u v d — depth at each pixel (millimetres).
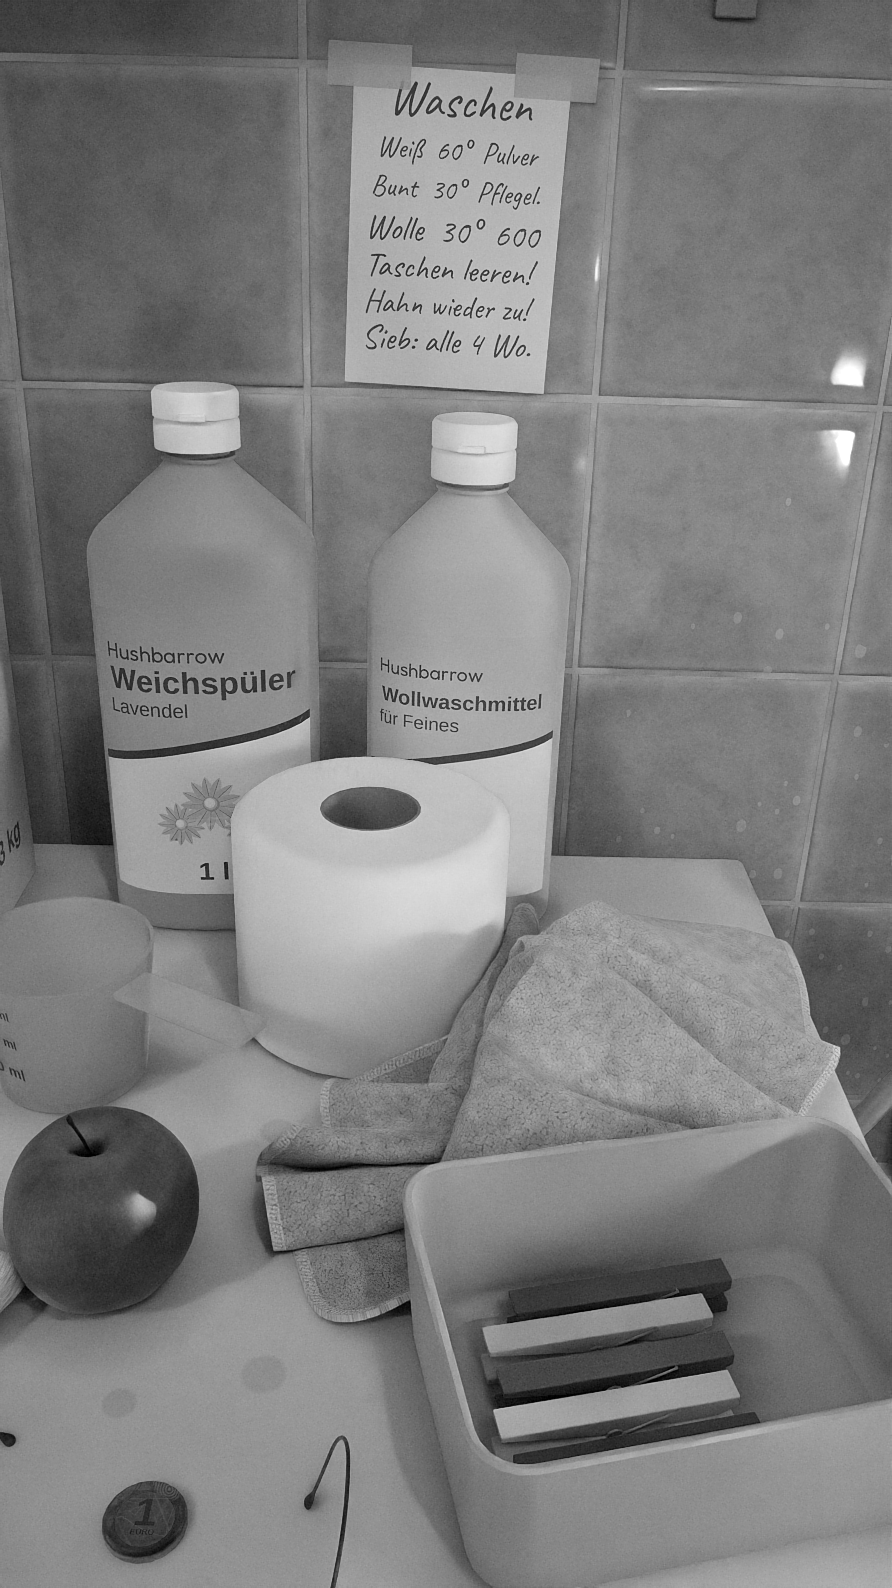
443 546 552
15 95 614
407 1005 508
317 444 688
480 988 516
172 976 590
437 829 516
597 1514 314
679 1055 468
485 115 618
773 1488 326
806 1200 429
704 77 614
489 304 656
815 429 685
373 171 629
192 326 661
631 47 606
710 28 603
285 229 641
